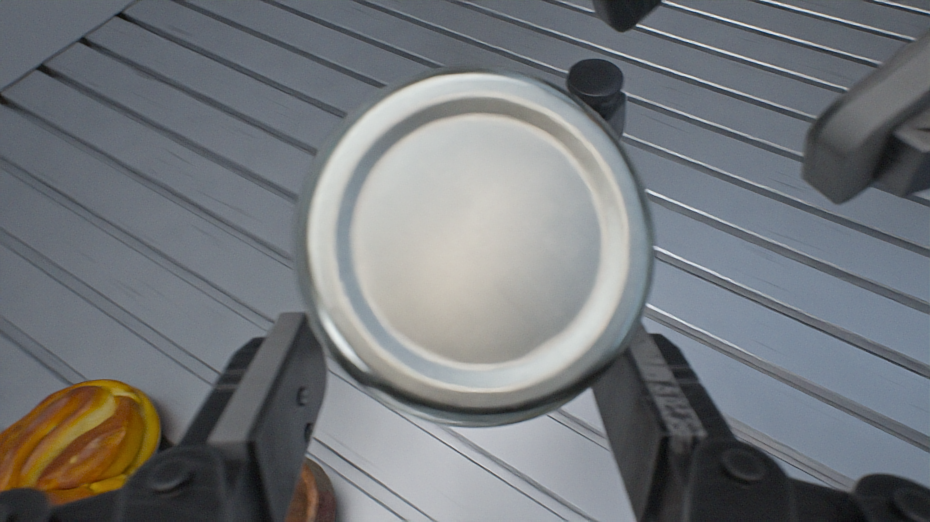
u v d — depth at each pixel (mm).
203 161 484
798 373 364
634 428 88
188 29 584
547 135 87
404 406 82
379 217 83
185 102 525
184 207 459
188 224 447
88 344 394
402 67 541
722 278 405
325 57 553
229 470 76
